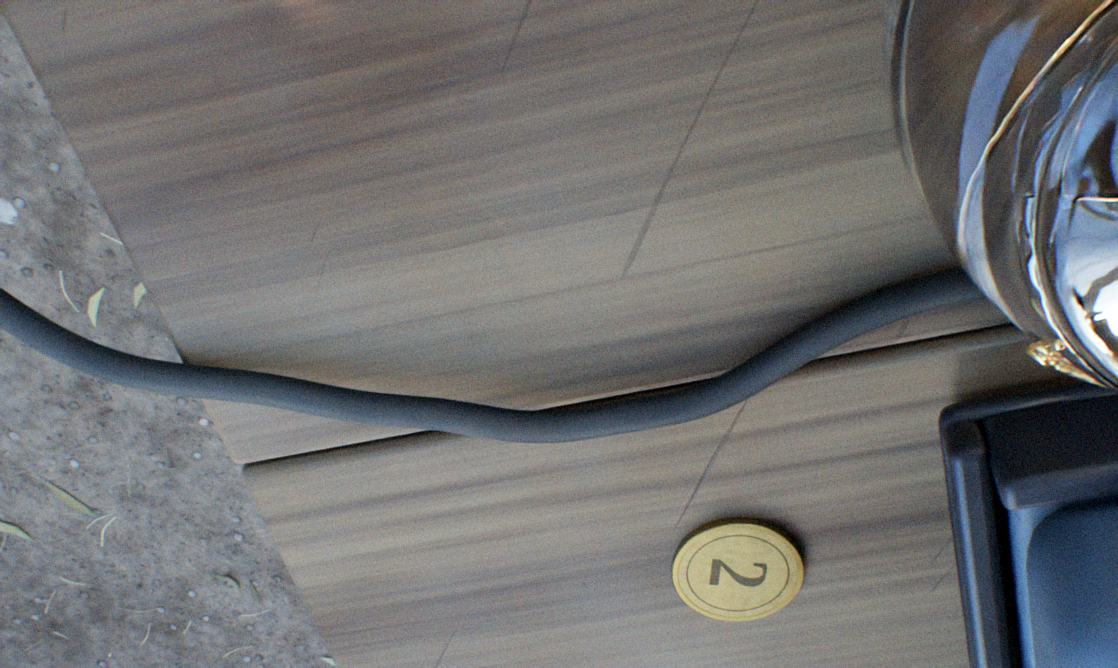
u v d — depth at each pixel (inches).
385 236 9.32
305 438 10.38
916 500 10.39
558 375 9.90
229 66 8.67
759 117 8.66
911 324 9.49
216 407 10.26
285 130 8.90
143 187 9.21
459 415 9.76
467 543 10.91
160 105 8.86
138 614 62.23
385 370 9.97
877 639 11.27
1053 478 8.78
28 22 8.59
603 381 9.91
